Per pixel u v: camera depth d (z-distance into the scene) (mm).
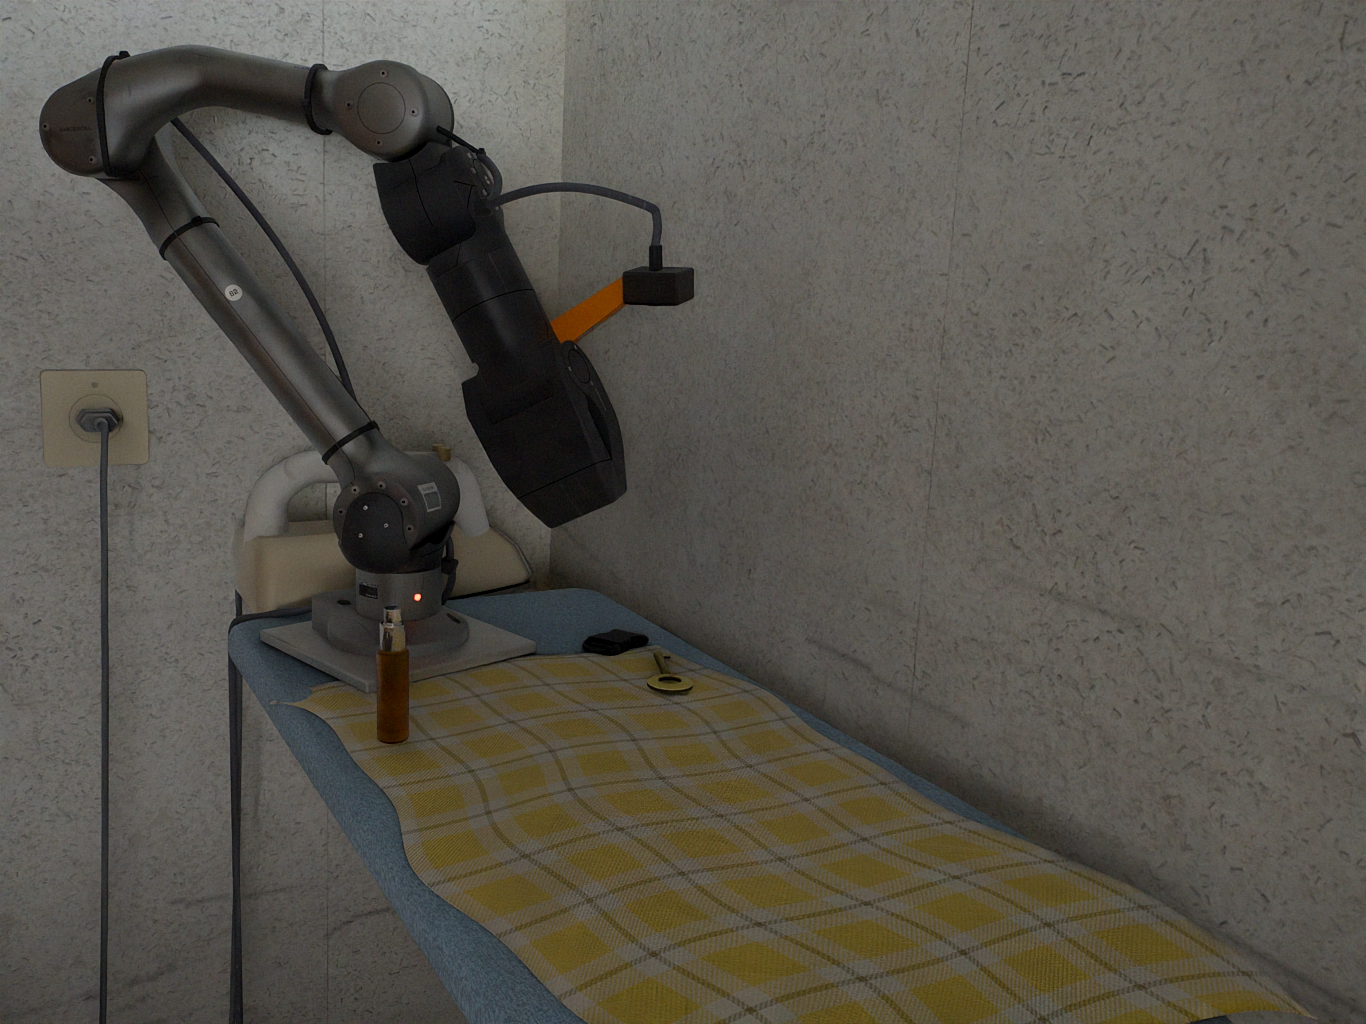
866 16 889
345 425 941
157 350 1174
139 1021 1287
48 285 1120
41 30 1080
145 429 1174
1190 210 667
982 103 795
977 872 668
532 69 1302
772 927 604
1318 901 624
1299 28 608
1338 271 598
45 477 1148
